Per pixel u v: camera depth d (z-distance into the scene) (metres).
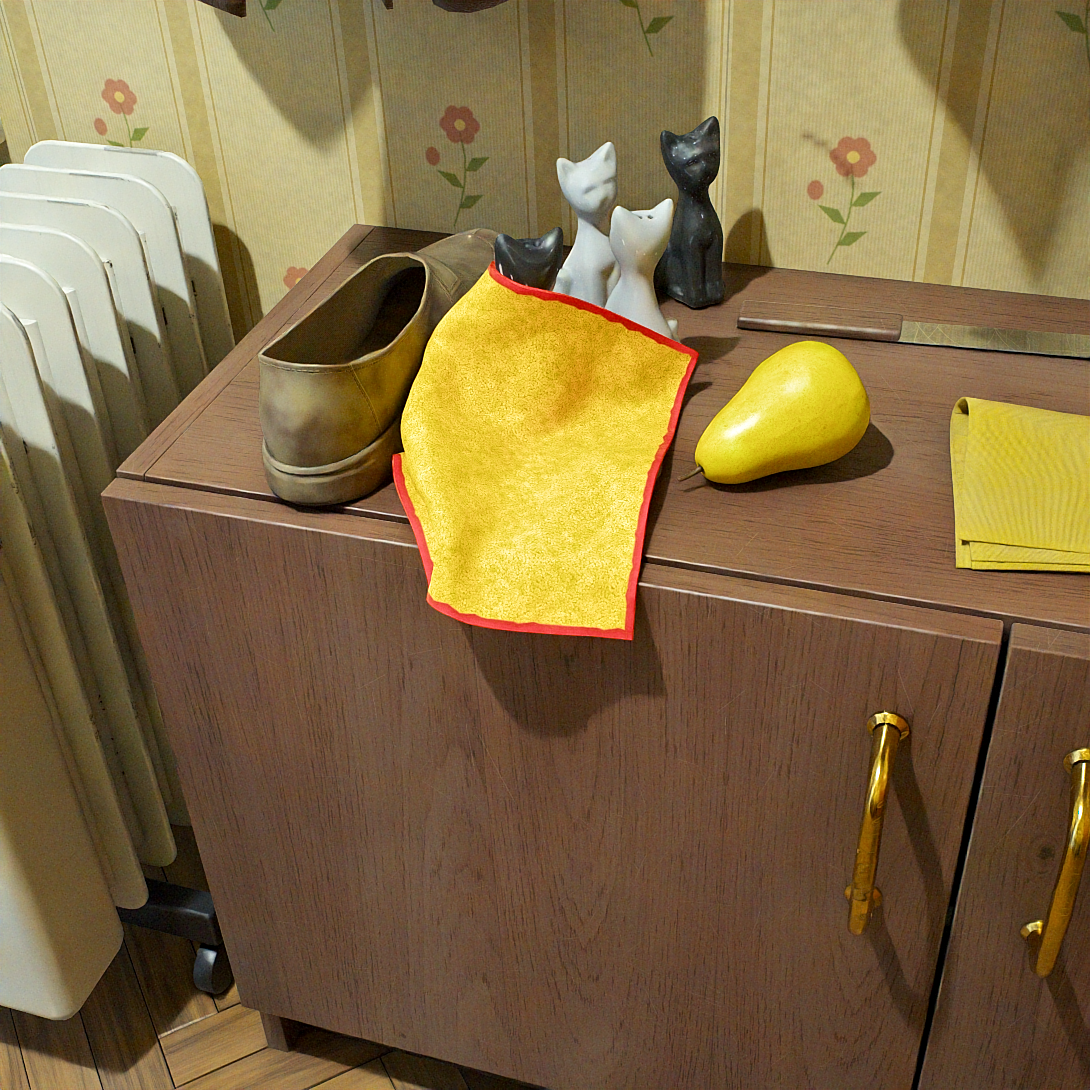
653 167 0.954
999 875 0.749
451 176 1.004
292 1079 1.112
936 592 0.689
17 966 1.006
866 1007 0.846
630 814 0.809
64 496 0.930
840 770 0.739
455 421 0.781
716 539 0.729
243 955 1.026
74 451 0.966
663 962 0.880
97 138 1.077
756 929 0.835
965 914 0.774
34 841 0.957
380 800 0.872
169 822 1.192
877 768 0.692
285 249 1.084
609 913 0.868
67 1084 1.117
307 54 0.983
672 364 0.825
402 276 0.939
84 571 0.968
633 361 0.815
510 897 0.889
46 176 1.003
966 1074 0.854
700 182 0.875
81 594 0.983
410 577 0.753
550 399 0.793
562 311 0.777
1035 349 0.863
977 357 0.862
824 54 0.876
